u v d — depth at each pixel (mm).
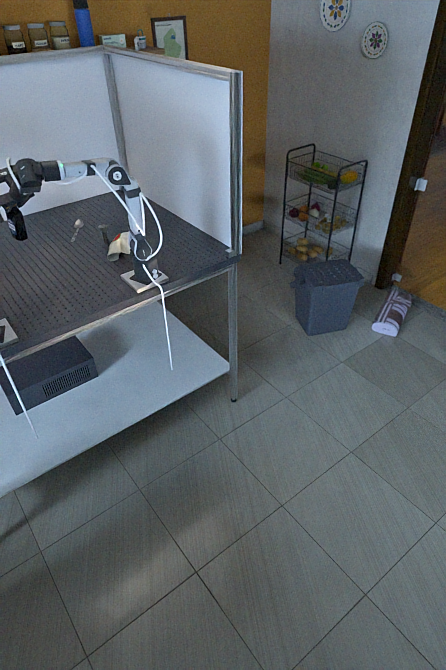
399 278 3199
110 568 1748
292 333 2852
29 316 1537
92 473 2082
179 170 1966
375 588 1673
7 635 1577
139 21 2561
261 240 3839
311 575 1714
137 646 1544
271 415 2331
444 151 5565
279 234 3868
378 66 2584
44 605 1650
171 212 2178
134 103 2043
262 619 1601
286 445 2183
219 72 1469
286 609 1624
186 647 1539
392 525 1860
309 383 2506
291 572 1723
